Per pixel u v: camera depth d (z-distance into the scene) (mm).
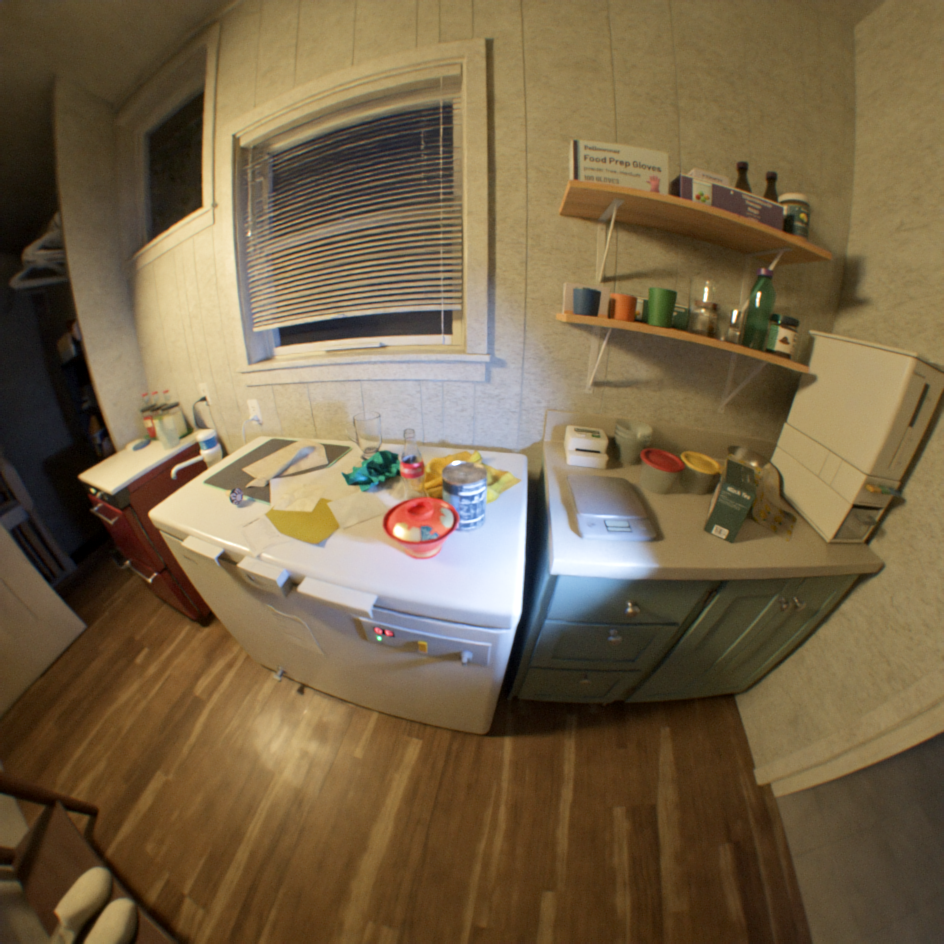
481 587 487
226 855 368
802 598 486
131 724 615
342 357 944
